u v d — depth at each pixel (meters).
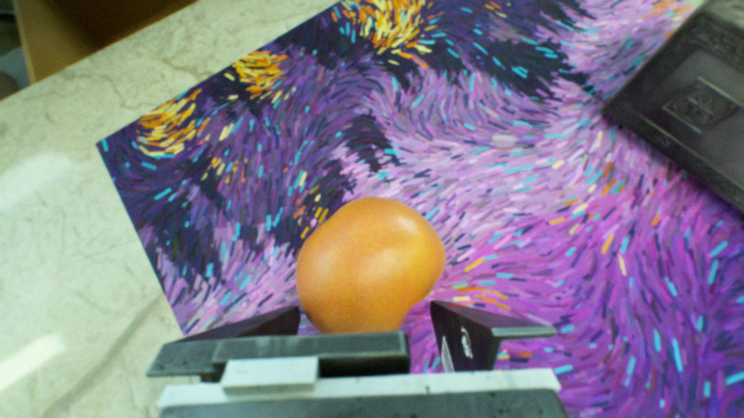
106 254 0.254
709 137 0.202
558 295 0.220
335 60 0.298
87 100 0.305
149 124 0.290
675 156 0.225
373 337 0.088
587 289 0.220
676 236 0.226
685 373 0.200
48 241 0.261
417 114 0.273
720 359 0.201
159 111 0.294
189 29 0.324
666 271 0.220
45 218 0.268
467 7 0.306
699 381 0.198
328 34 0.308
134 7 0.744
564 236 0.232
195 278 0.242
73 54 0.631
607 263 0.224
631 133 0.254
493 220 0.240
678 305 0.213
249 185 0.263
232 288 0.238
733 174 0.205
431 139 0.265
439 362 0.212
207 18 0.327
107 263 0.251
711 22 0.166
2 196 0.278
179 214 0.260
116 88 0.307
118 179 0.274
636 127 0.233
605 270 0.223
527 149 0.256
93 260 0.253
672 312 0.211
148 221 0.260
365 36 0.304
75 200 0.271
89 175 0.278
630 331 0.210
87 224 0.263
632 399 0.198
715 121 0.193
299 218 0.251
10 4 1.698
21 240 0.263
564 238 0.232
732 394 0.195
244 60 0.306
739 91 0.176
